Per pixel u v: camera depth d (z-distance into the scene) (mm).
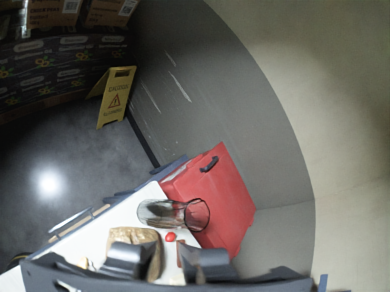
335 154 476
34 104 867
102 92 1246
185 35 764
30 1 272
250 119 726
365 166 361
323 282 140
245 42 591
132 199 387
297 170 634
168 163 1184
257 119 702
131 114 1377
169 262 365
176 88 952
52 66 664
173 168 938
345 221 334
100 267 55
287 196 707
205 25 669
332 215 419
